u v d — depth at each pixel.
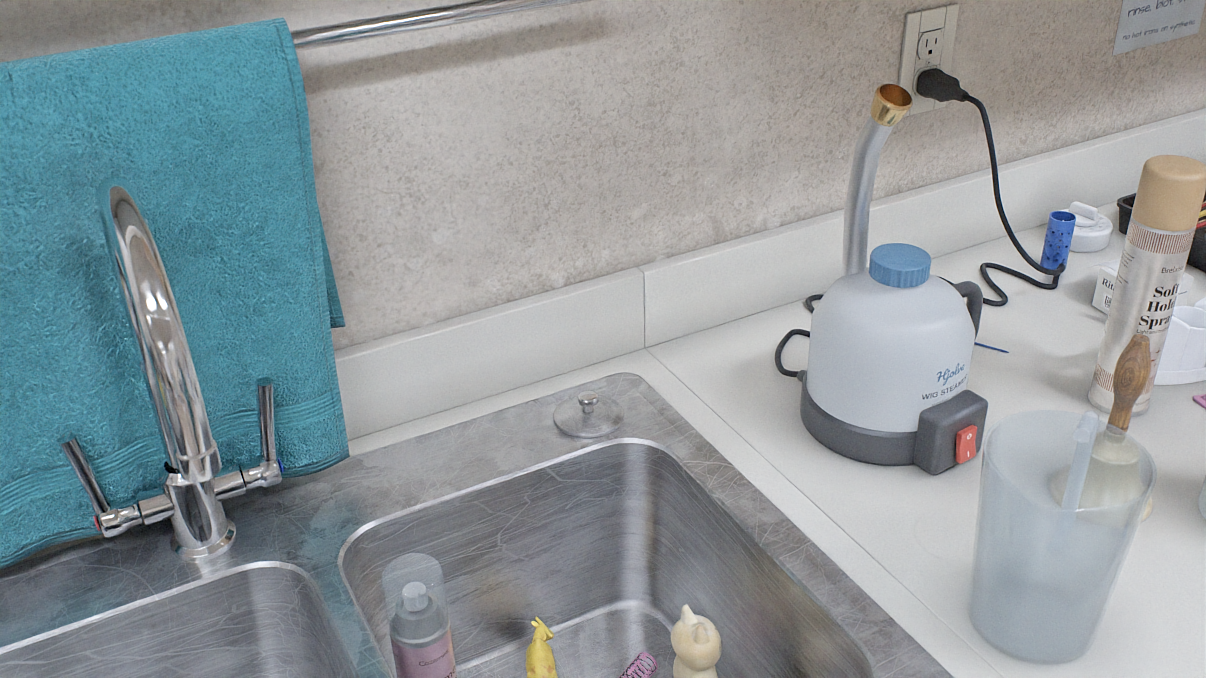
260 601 0.965
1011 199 1.388
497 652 1.114
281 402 0.968
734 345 1.219
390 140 0.996
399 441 1.091
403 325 1.087
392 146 0.999
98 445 0.907
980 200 1.363
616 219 1.148
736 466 1.045
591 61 1.054
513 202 1.083
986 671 0.835
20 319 0.836
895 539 0.957
